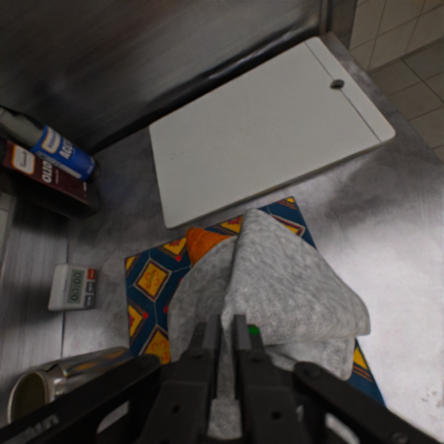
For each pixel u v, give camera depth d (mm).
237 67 439
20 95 396
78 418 58
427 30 1210
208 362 82
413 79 1245
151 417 54
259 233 248
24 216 389
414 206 264
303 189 318
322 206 301
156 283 349
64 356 364
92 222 446
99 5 318
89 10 320
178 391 62
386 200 276
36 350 336
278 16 379
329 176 311
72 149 429
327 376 76
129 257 384
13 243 358
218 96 423
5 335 309
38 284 371
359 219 280
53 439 54
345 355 231
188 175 384
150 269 361
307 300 192
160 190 395
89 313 375
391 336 233
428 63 1245
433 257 242
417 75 1245
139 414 75
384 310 242
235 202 337
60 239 437
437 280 235
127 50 373
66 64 371
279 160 333
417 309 233
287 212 314
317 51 376
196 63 415
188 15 350
